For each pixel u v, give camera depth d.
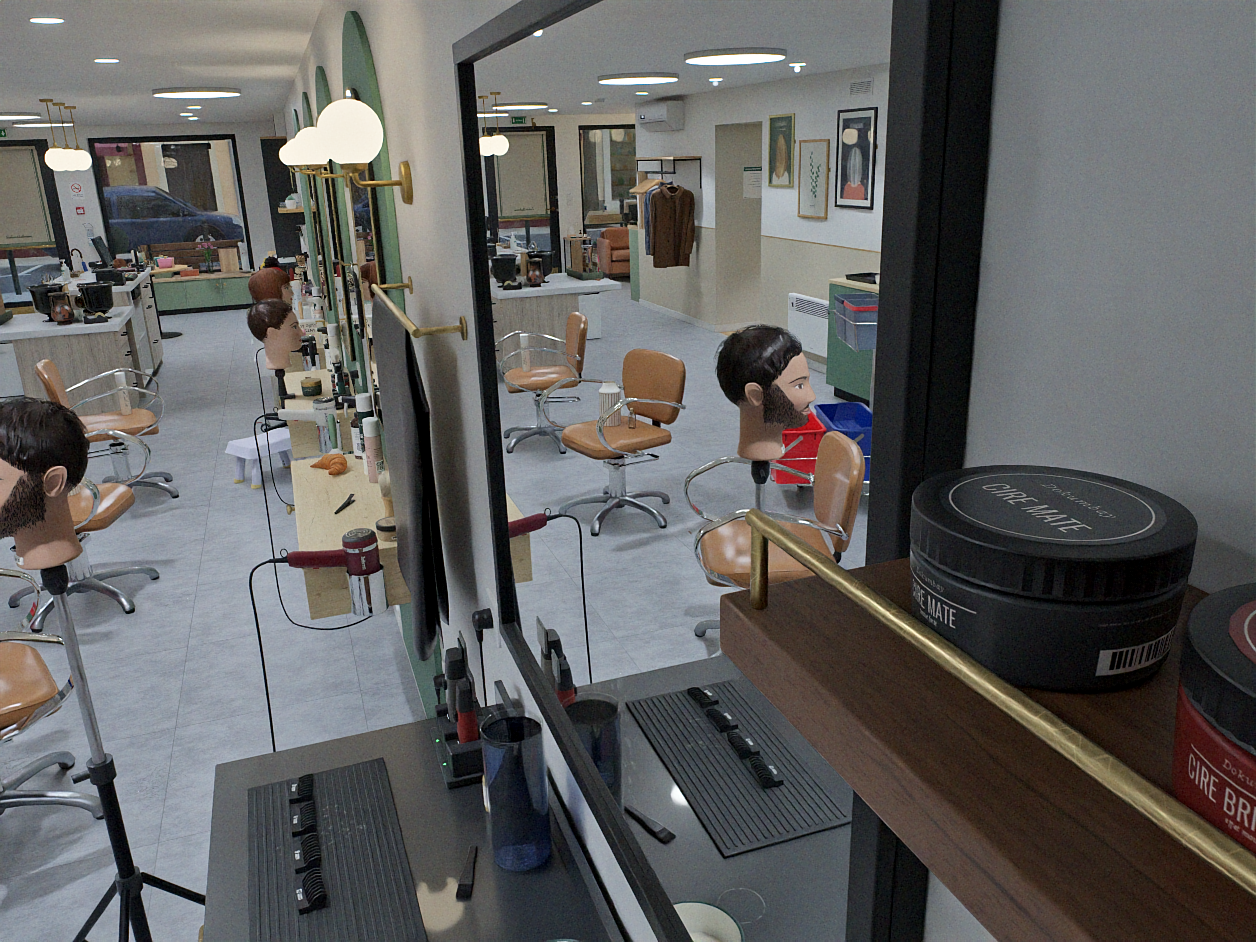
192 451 6.235
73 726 3.185
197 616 3.941
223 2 3.251
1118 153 0.326
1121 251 0.331
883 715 0.252
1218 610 0.213
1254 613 0.211
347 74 2.644
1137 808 0.170
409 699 3.286
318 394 4.080
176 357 9.349
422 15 1.542
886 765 0.238
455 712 1.415
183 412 7.237
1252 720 0.183
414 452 1.671
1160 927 0.181
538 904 1.185
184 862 2.544
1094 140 0.335
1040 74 0.354
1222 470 0.306
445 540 2.160
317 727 3.139
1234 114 0.285
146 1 3.172
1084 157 0.340
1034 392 0.379
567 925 1.151
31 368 6.574
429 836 1.311
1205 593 0.313
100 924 2.341
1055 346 0.366
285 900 1.195
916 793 0.227
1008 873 0.199
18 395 7.922
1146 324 0.325
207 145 12.002
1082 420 0.358
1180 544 0.249
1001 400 0.398
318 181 4.876
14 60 4.661
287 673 3.478
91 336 6.646
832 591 0.324
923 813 0.226
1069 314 0.357
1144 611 0.249
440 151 1.553
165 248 12.533
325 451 3.710
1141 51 0.312
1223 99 0.288
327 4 3.181
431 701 2.813
